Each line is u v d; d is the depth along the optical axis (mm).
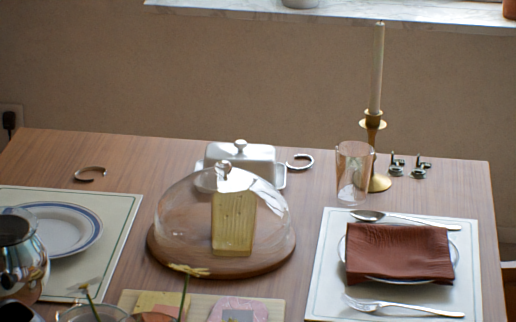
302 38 3608
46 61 3733
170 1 3501
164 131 3789
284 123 3732
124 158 2519
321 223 2286
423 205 2371
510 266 2351
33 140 2584
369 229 2213
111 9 3637
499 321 2017
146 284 2090
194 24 3628
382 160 2542
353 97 3670
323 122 3716
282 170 2468
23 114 3813
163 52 3677
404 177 2475
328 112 3700
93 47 3696
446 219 2312
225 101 3723
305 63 3641
